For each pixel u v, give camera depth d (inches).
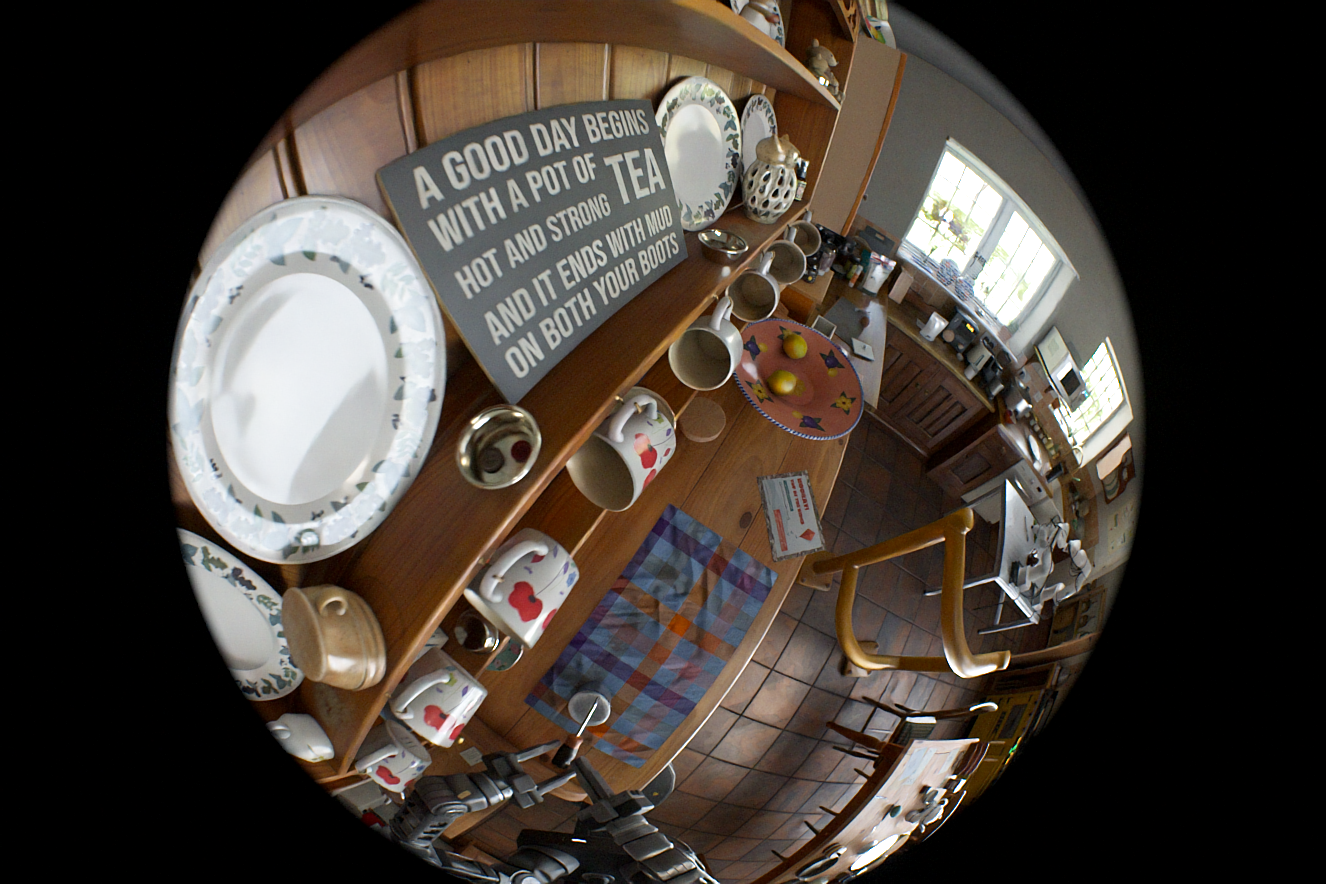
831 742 38.94
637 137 9.25
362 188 3.61
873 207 52.13
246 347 2.25
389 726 5.57
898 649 49.95
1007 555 34.56
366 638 4.89
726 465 29.62
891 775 14.68
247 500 2.72
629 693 19.27
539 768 13.76
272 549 3.43
